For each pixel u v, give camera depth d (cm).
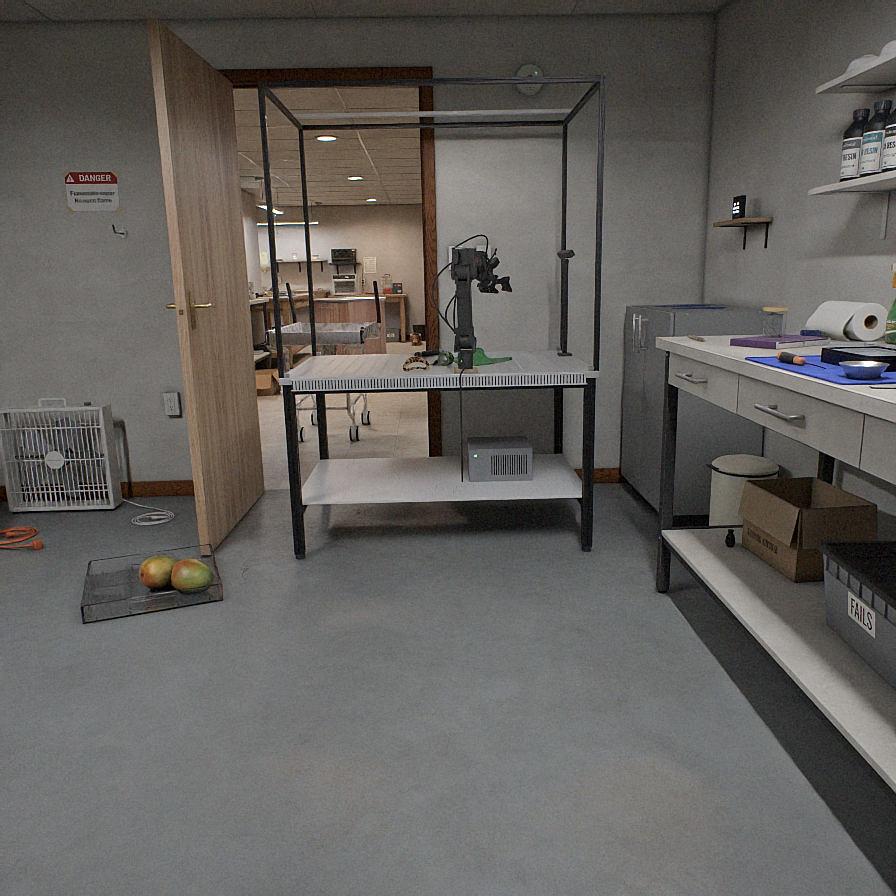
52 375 388.3
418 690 209.7
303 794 168.6
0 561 314.0
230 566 303.0
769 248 313.1
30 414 392.3
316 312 951.1
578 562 299.3
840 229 259.3
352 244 1305.4
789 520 215.4
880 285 237.4
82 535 343.9
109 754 184.4
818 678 166.2
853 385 143.5
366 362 338.4
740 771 173.1
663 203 379.4
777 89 302.1
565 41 361.3
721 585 215.9
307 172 879.4
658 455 330.5
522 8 348.1
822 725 189.8
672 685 209.5
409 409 647.1
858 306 224.2
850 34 250.0
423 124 347.3
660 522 263.9
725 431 320.9
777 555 224.7
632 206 379.2
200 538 312.5
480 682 213.1
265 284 1315.5
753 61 323.1
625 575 285.6
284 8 341.4
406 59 360.8
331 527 347.4
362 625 249.4
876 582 164.6
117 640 242.7
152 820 161.5
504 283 320.6
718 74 361.4
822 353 177.0
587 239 382.1
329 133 642.4
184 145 293.3
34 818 162.9
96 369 388.3
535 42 361.0
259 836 156.2
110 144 364.8
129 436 396.6
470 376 289.3
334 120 589.2
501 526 343.7
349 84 268.5
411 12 350.2
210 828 158.8
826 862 146.2
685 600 262.9
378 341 938.8
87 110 361.1
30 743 189.4
